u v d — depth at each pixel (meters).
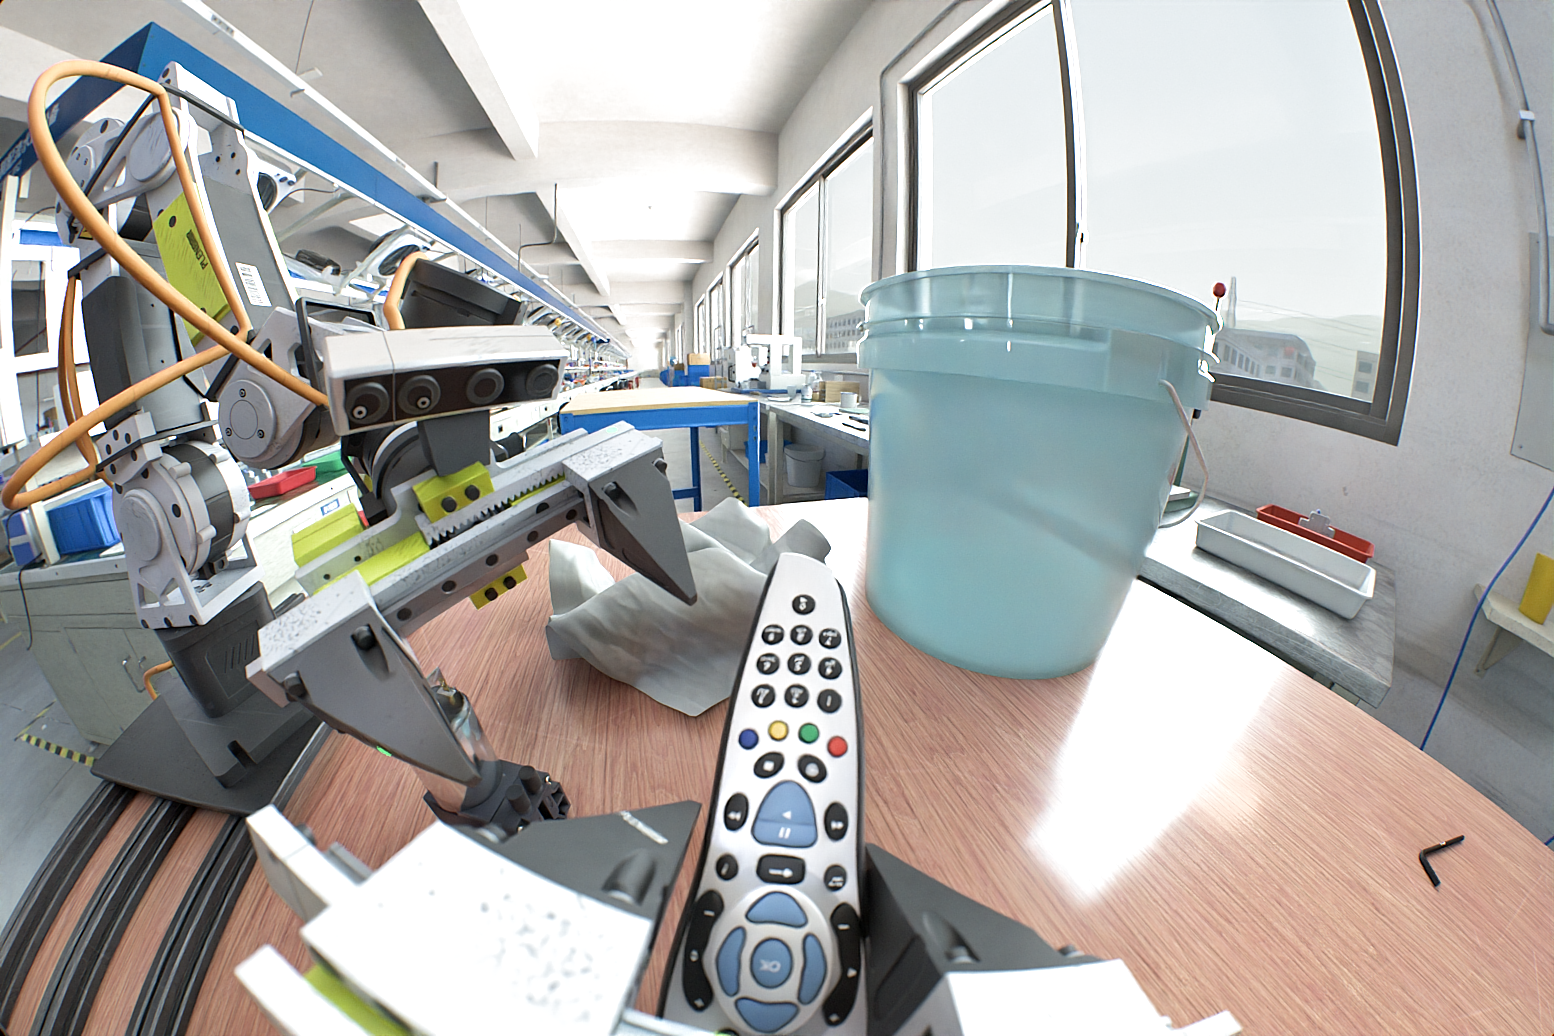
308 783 0.149
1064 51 0.878
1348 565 0.346
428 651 0.290
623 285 10.930
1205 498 0.791
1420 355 0.271
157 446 0.097
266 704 0.157
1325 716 0.173
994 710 0.258
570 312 5.962
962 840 0.172
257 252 0.120
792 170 3.325
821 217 3.116
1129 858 0.141
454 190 2.827
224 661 0.142
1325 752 0.147
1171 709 0.231
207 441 0.142
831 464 3.303
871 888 0.090
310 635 0.085
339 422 0.093
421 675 0.116
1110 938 0.108
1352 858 0.076
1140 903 0.118
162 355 0.098
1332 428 0.498
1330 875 0.078
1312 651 0.263
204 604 0.131
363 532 0.120
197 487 0.125
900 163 1.898
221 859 0.072
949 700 0.271
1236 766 0.169
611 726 0.245
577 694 0.269
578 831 0.071
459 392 0.124
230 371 0.111
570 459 0.172
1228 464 0.768
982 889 0.146
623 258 7.172
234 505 0.156
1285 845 0.109
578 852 0.064
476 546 0.144
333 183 0.851
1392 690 0.342
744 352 4.032
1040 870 0.149
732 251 6.009
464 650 0.299
